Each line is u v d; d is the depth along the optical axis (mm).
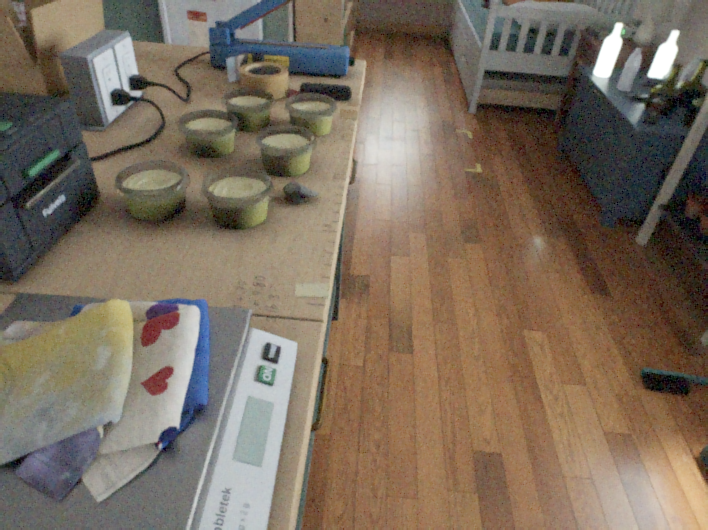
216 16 2417
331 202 773
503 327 1868
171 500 360
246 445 416
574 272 2158
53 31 965
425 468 1408
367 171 2760
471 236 2325
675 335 1890
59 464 369
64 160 650
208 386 440
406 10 4999
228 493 382
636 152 2215
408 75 4093
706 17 2535
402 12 5013
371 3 4981
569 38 3255
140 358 432
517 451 1467
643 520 1329
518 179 2794
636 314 1970
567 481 1403
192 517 354
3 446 369
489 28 3180
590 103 2719
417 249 2220
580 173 2753
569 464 1444
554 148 3148
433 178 2743
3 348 441
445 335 1817
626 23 3021
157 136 915
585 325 1903
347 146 930
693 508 1364
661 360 1786
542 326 1885
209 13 2411
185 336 442
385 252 2188
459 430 1510
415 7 4977
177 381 408
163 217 702
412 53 4593
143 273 617
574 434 1524
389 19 5060
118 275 611
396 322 1854
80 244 654
